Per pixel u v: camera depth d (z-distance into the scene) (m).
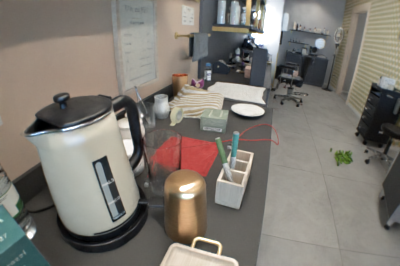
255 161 0.549
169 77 0.974
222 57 1.832
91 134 0.245
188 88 0.914
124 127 0.551
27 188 0.373
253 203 0.416
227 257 0.293
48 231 0.322
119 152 0.297
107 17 0.515
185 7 0.953
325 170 1.990
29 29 0.321
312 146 2.423
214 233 0.351
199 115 0.772
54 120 0.229
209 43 1.390
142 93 0.785
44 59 0.374
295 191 1.723
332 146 2.437
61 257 0.283
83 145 0.241
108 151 0.273
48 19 0.354
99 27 0.499
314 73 5.280
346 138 2.652
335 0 4.464
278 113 3.346
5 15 0.268
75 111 0.243
